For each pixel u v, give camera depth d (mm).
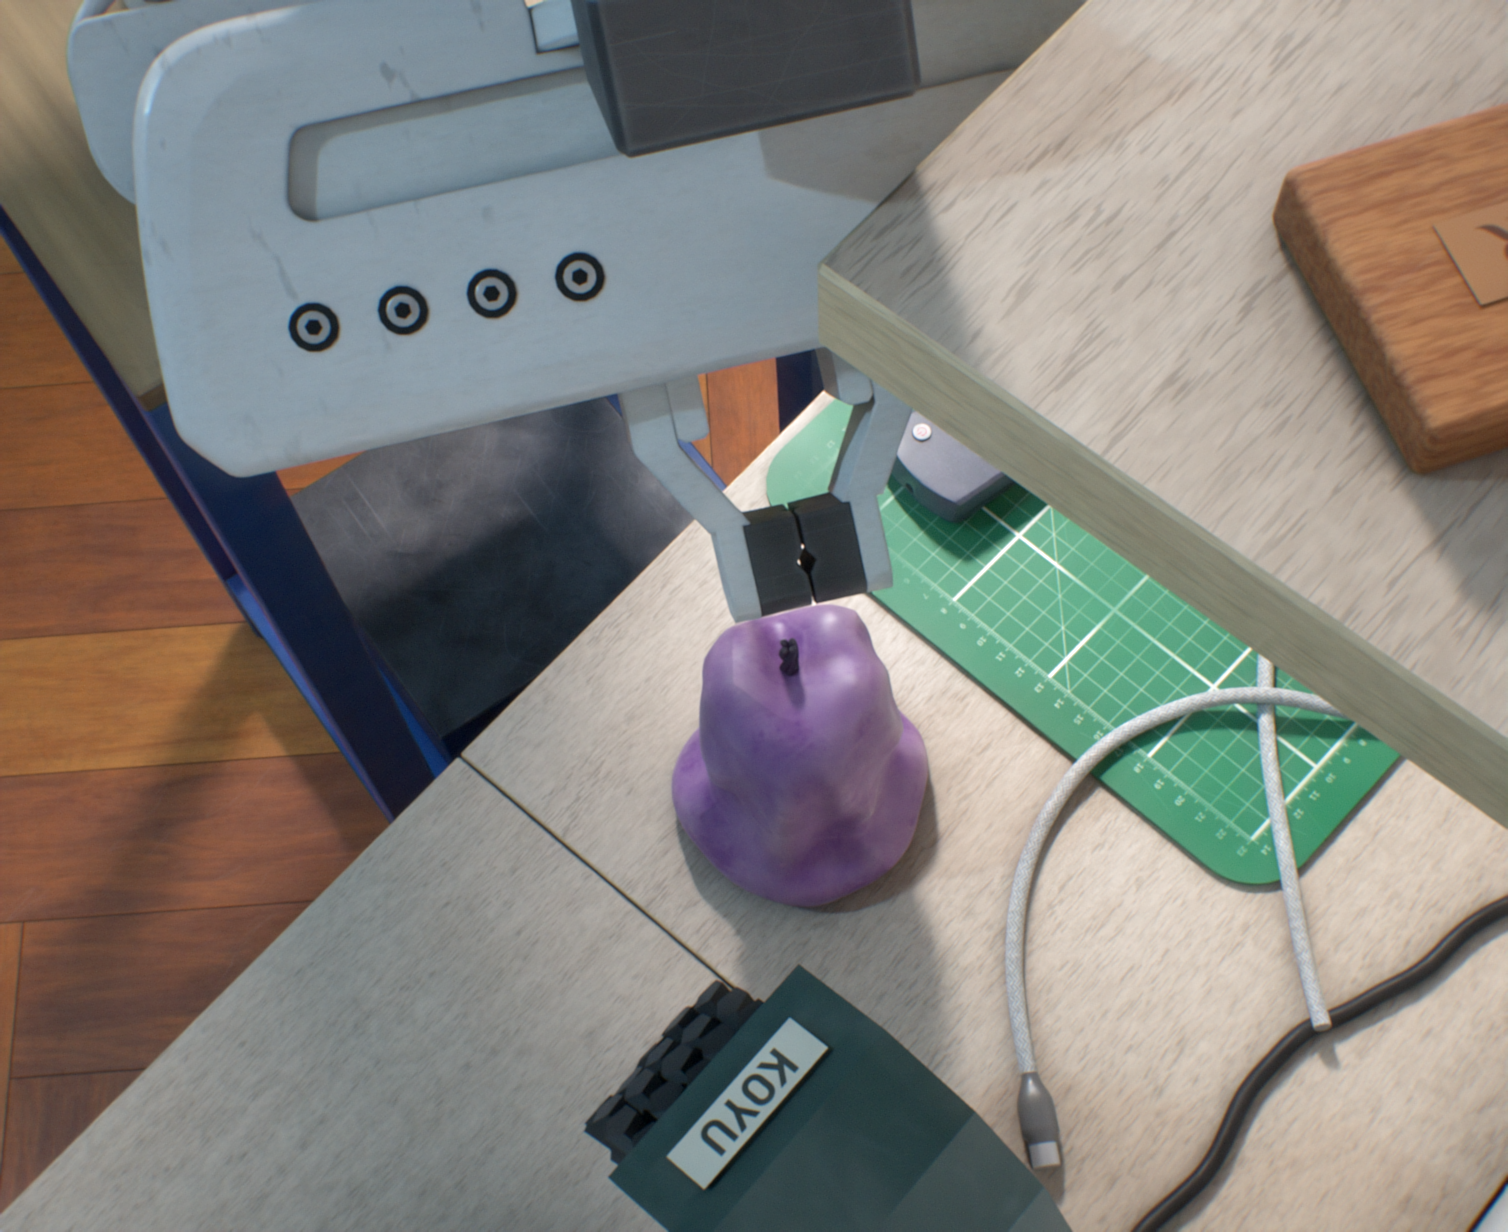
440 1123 744
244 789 1747
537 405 347
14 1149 1625
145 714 1780
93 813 1743
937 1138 545
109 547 1851
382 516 1568
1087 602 818
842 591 368
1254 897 768
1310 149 287
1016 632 814
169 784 1751
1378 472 265
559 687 815
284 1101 750
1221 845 773
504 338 343
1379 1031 745
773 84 269
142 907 1706
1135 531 274
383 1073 753
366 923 777
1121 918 766
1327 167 271
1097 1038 748
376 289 339
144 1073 756
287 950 774
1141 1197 723
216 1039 761
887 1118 545
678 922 772
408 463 1587
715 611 827
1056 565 826
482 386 344
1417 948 757
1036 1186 557
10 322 1959
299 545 1031
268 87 331
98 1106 1637
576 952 769
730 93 269
